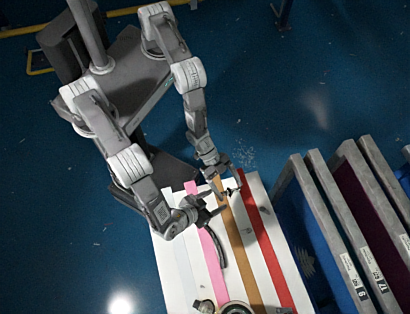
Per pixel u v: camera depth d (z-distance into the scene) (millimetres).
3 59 2720
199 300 1130
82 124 999
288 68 2694
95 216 2106
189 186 1324
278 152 2329
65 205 2139
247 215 1270
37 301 1873
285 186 1448
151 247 2016
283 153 2326
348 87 2604
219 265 1183
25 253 1997
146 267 1962
